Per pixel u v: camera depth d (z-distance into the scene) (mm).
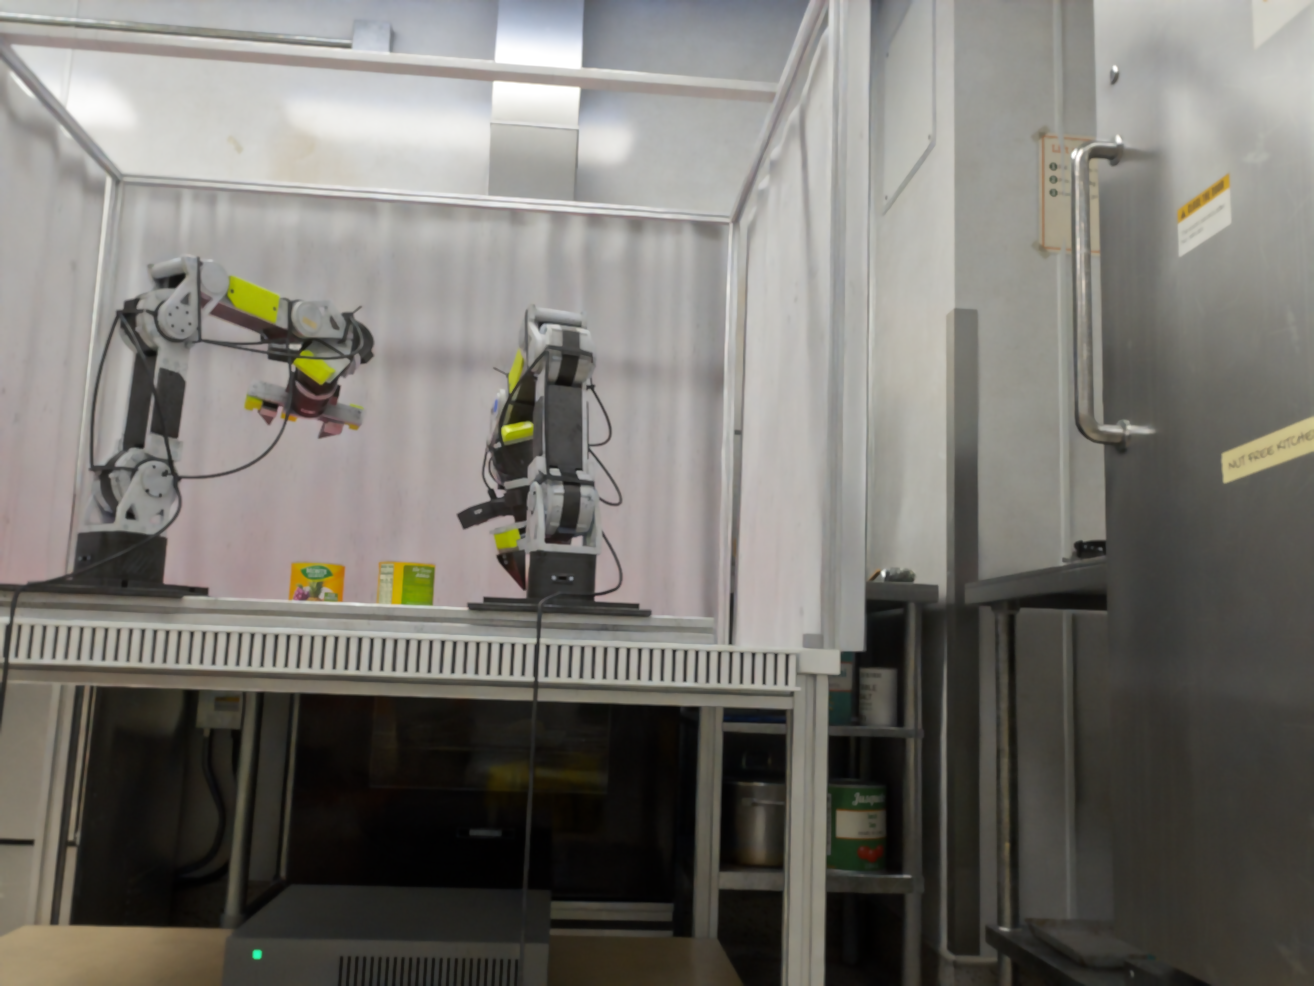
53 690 2031
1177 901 1205
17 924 2159
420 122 3140
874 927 2851
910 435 2769
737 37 3260
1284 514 1059
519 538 1592
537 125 2918
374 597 2168
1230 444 1150
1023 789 2356
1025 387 2483
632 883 2280
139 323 1362
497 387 2243
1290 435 1055
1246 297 1135
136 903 2516
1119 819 1336
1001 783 2231
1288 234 1073
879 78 3226
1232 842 1114
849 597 1367
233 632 1220
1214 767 1150
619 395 2263
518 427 1604
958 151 2550
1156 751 1262
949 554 2444
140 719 2485
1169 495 1261
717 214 2298
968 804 2340
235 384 2206
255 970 1510
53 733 2020
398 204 2285
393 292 2258
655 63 3226
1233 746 1120
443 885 2248
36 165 1932
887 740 2834
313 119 3115
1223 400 1166
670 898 2282
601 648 1250
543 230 2298
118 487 1323
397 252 2272
